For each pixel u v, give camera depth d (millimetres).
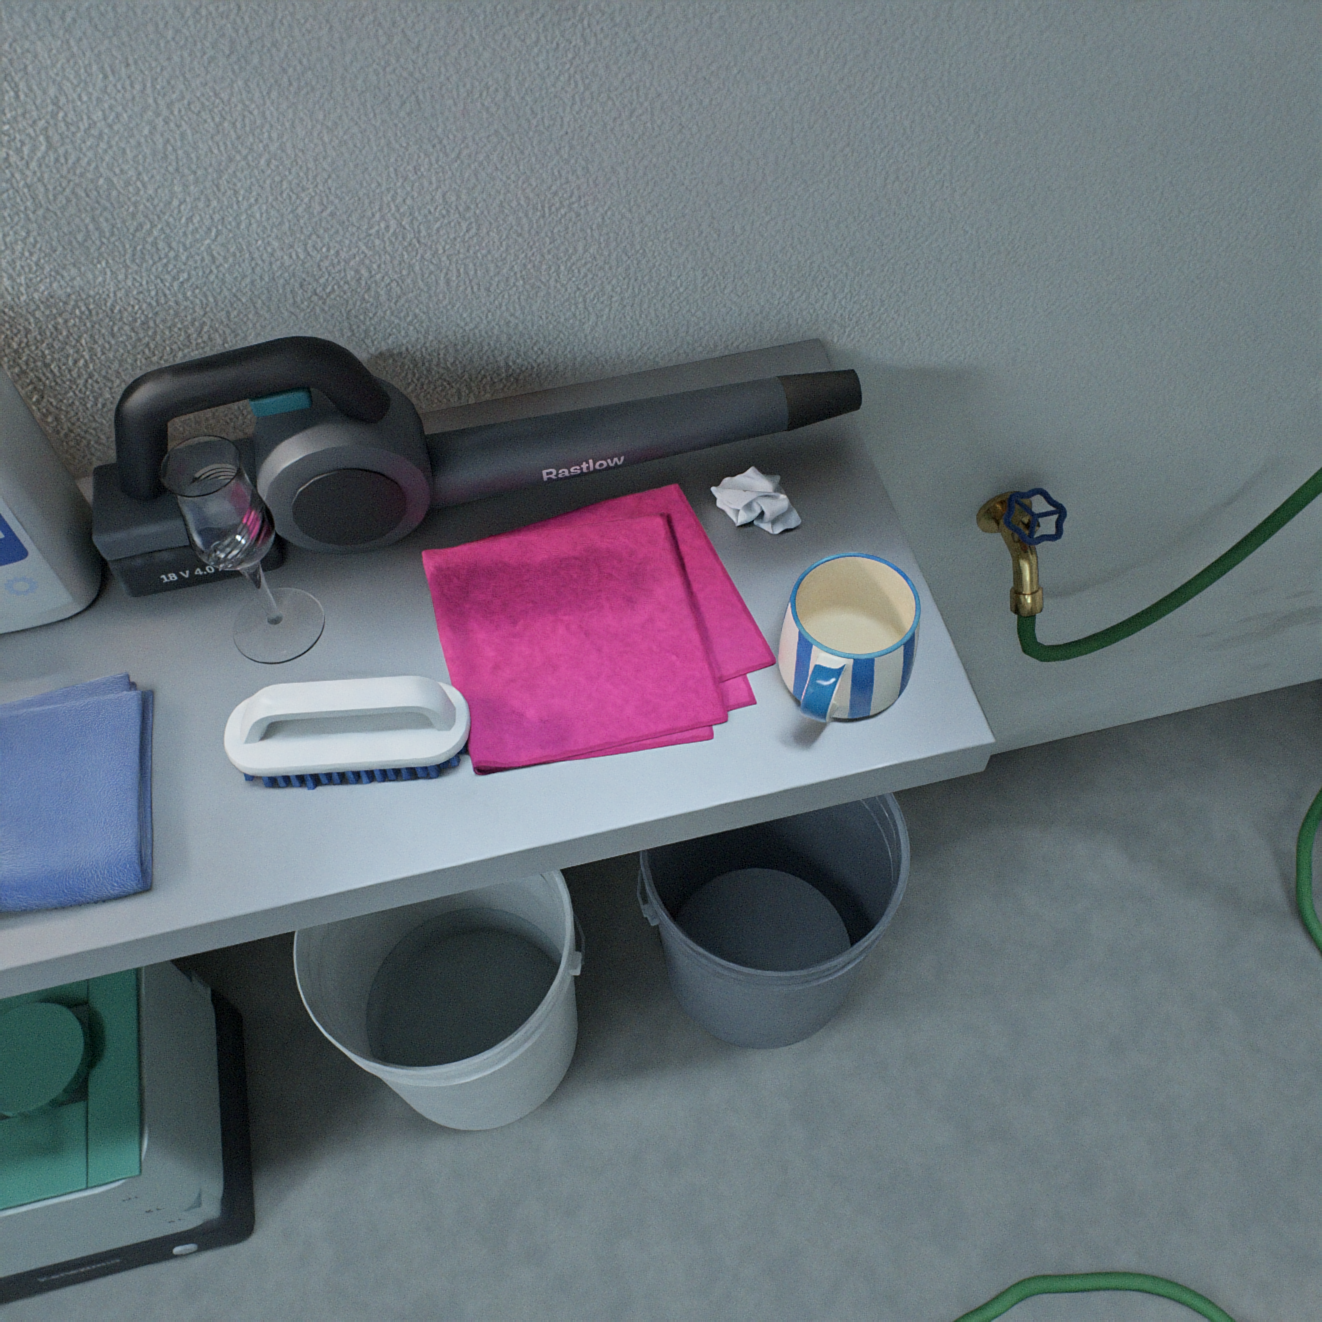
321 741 817
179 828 825
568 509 963
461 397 1021
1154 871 1751
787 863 1732
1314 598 1684
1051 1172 1543
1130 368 1193
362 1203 1541
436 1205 1538
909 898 1737
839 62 851
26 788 821
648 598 907
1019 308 1089
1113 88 922
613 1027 1650
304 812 830
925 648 888
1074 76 905
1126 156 978
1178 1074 1603
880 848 1486
